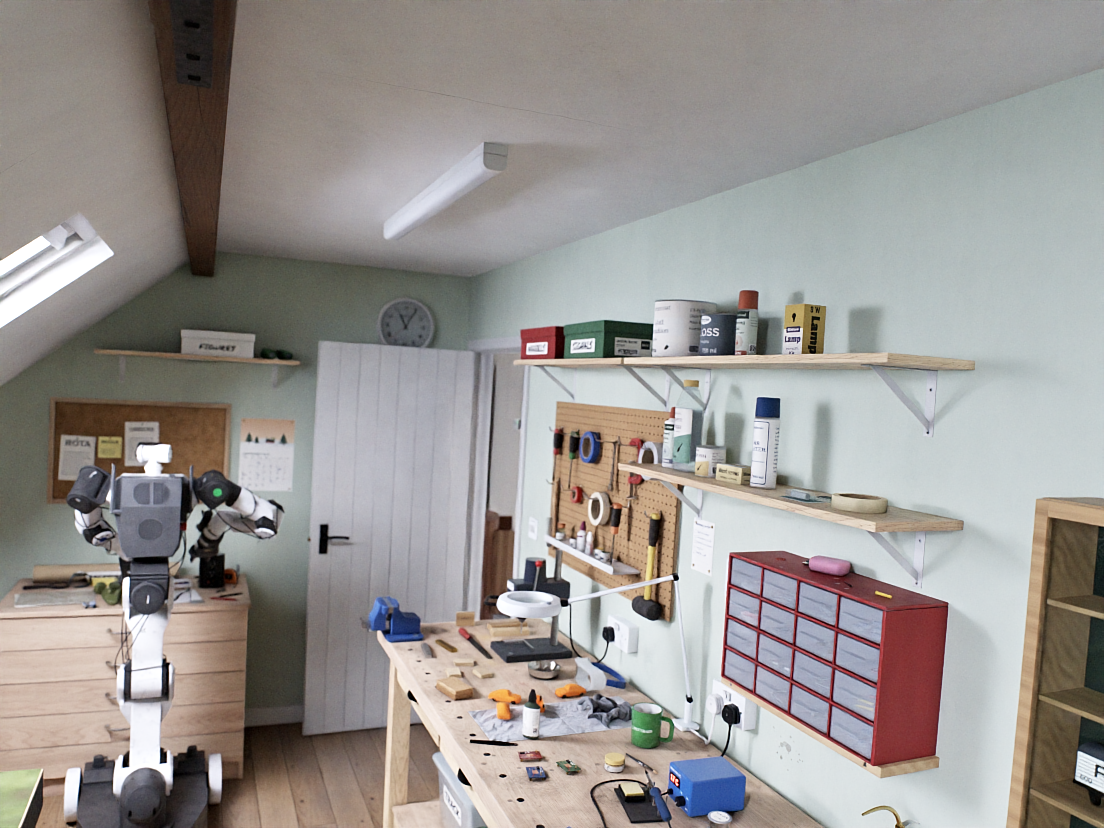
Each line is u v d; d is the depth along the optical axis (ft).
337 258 13.490
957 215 5.203
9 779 6.577
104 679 11.230
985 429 4.957
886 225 5.763
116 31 3.829
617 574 8.566
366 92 5.482
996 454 4.879
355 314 14.222
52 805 10.893
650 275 8.856
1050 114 4.619
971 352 5.072
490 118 5.897
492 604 7.499
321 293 13.987
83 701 11.136
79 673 11.102
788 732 6.494
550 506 10.951
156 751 10.190
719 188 7.524
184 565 13.370
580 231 10.007
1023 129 4.779
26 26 3.250
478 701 7.927
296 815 11.147
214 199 7.145
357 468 13.737
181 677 11.608
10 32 3.211
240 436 13.606
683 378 8.164
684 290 8.210
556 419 10.883
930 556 5.298
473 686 8.315
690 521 7.942
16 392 12.332
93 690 11.178
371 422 13.794
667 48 4.507
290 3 4.187
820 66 4.615
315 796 11.681
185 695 11.639
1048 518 4.060
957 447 5.141
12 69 3.506
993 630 4.841
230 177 8.130
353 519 13.752
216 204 7.361
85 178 5.626
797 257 6.640
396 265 13.959
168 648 11.525
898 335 5.627
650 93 5.215
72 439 12.619
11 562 12.413
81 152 5.082
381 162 7.277
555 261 11.307
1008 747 4.705
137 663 10.073
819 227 6.409
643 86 5.101
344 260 13.684
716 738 7.388
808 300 6.498
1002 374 4.862
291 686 14.117
